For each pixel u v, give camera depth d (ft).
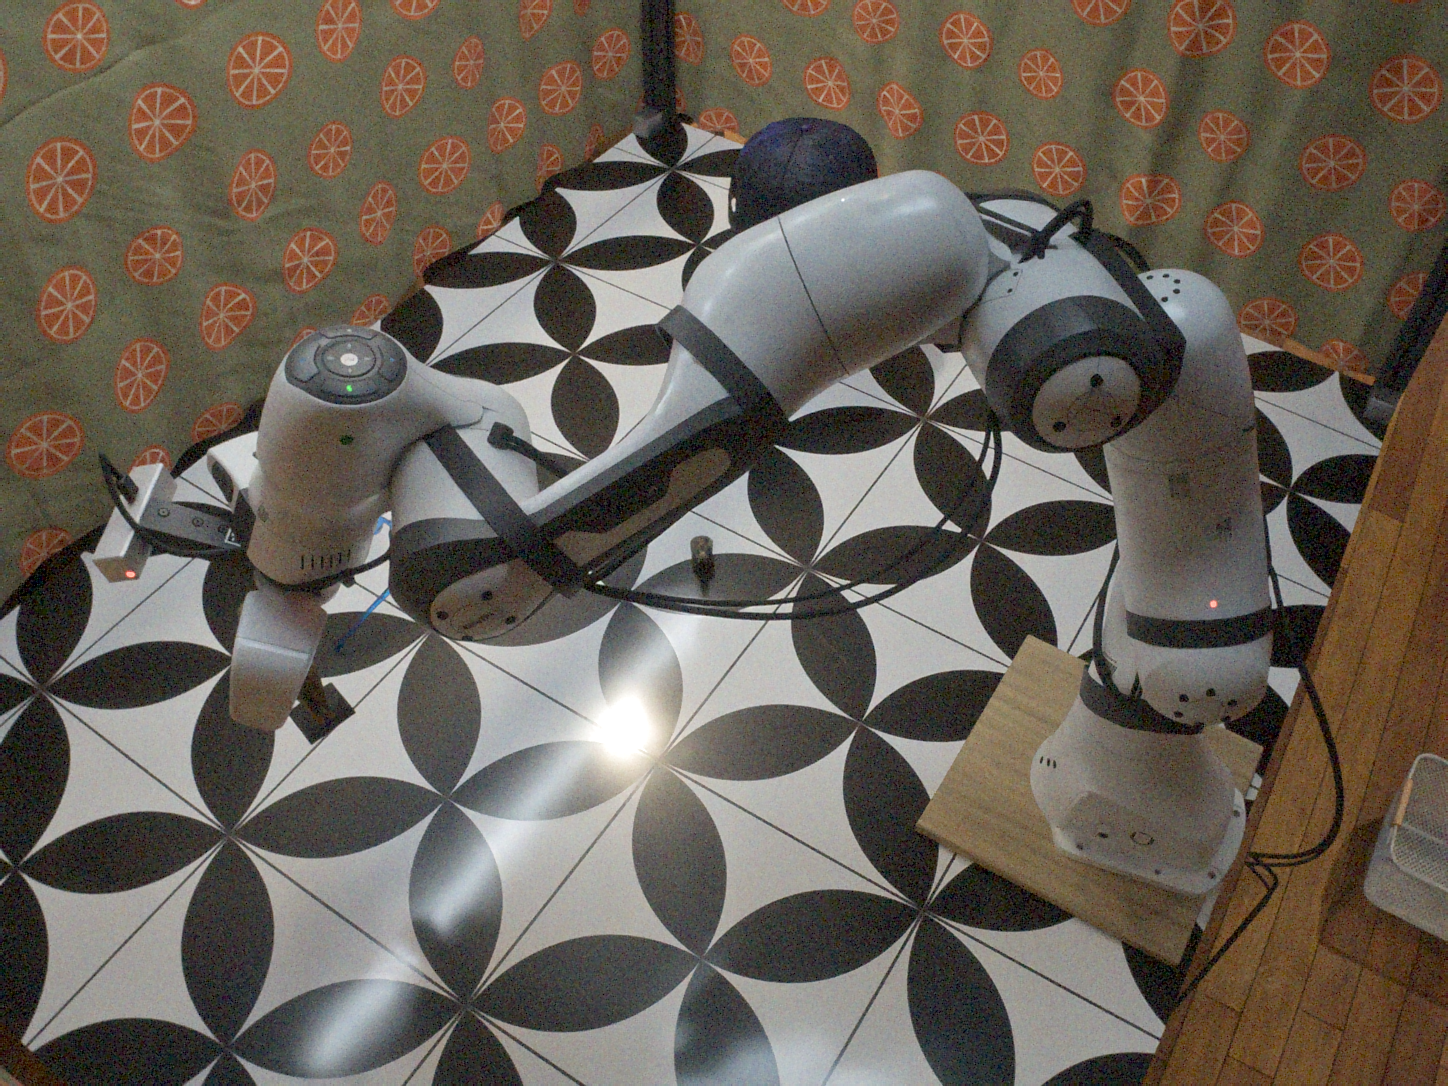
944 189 2.327
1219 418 2.635
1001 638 4.518
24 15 3.525
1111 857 3.852
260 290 4.863
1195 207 5.567
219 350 4.844
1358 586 8.390
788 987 3.605
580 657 4.377
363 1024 3.459
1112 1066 3.476
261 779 3.979
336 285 5.283
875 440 5.190
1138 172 5.585
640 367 5.435
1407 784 6.652
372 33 4.857
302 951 3.594
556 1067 3.411
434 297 5.710
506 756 4.091
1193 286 2.571
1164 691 2.988
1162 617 2.970
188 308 4.596
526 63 5.766
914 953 3.693
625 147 6.655
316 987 3.523
